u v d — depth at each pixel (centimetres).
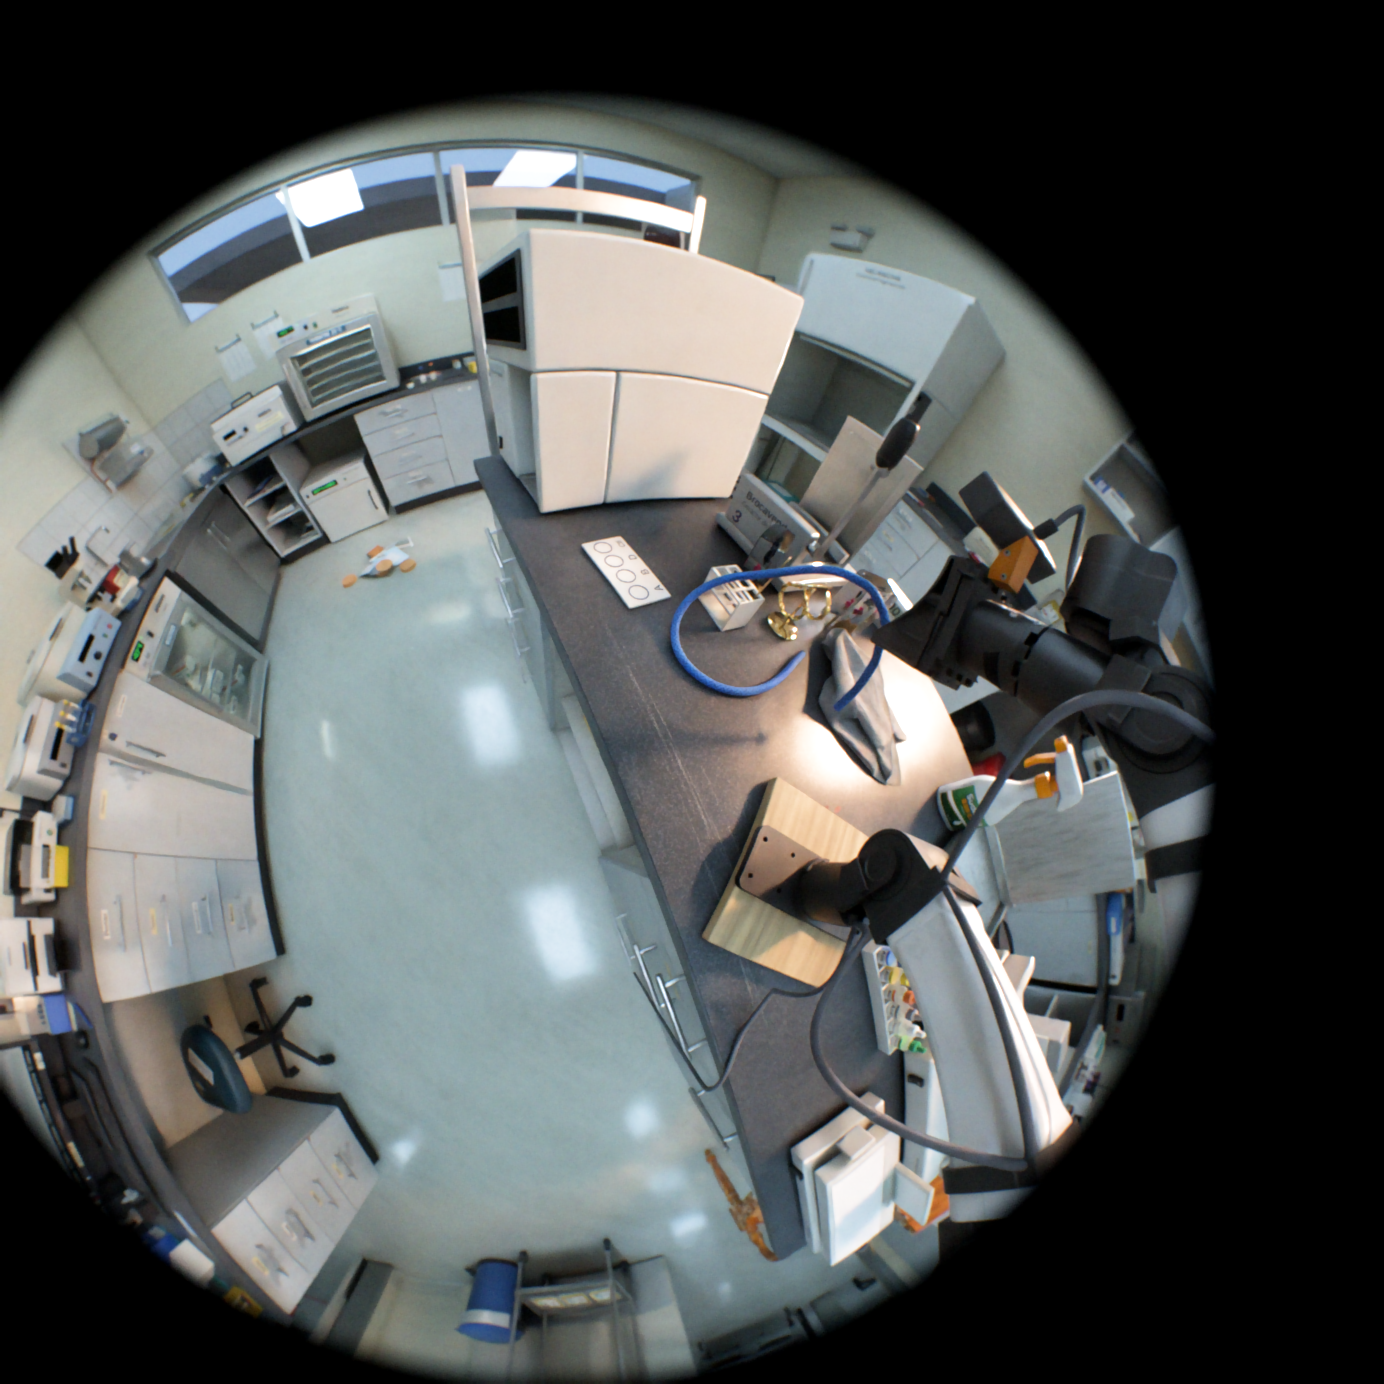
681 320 17.2
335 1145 46.5
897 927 11.8
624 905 74.9
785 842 26.2
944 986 7.0
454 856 112.8
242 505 117.1
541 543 43.6
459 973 97.6
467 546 170.2
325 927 100.9
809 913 22.5
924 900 10.6
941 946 8.5
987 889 21.2
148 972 32.3
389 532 181.1
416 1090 77.1
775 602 40.2
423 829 116.1
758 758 32.0
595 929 103.7
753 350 20.2
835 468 30.2
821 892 21.1
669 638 37.3
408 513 188.8
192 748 78.9
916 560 88.8
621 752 32.5
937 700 35.0
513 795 120.7
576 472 39.0
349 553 175.9
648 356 22.4
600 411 29.9
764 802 29.5
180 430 66.2
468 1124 71.9
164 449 66.9
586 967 98.8
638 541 43.9
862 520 31.0
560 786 121.7
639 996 94.2
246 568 128.6
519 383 31.9
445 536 175.0
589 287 13.4
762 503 34.7
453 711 132.7
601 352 21.6
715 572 34.1
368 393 98.1
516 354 23.5
